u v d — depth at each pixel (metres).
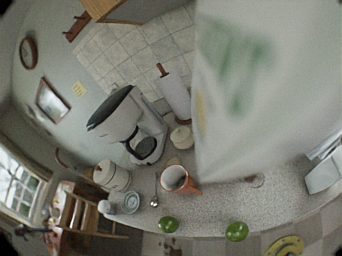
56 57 0.425
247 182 0.268
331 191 0.097
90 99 0.673
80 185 1.549
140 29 0.385
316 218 0.303
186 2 0.287
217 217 0.237
